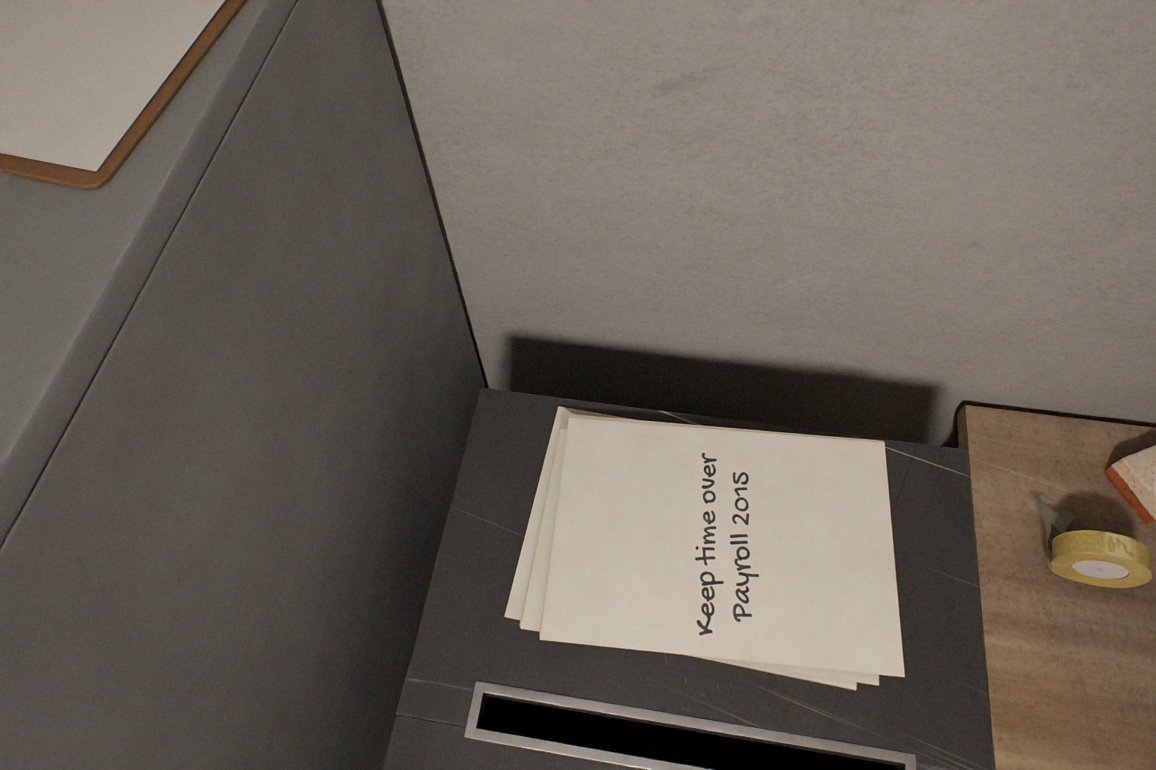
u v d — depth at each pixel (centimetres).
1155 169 63.7
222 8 44.2
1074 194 67.1
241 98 43.6
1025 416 95.0
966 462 74.1
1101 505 89.2
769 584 67.2
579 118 68.5
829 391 101.4
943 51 57.5
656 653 66.4
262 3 44.9
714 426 76.8
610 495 71.7
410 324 76.7
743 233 78.0
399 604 84.4
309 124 51.7
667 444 74.0
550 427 77.2
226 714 50.6
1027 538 87.6
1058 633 82.5
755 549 68.8
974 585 68.4
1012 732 77.9
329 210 56.2
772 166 69.8
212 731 49.1
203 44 42.7
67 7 44.4
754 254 80.5
